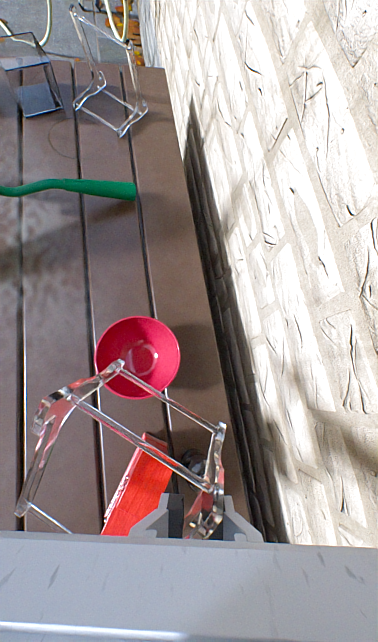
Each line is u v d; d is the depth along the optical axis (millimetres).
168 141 535
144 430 382
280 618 84
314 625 82
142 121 538
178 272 459
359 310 237
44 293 413
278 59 309
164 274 454
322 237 270
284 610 86
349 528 281
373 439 236
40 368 383
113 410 383
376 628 81
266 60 326
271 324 389
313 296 294
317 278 285
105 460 364
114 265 444
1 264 414
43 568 100
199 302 450
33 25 1367
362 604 88
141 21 1373
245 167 421
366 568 102
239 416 574
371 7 194
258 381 464
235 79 415
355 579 97
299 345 328
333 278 261
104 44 1411
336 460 287
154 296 440
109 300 426
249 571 100
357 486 262
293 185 308
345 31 216
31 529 331
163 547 110
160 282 448
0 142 473
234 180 464
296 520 386
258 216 393
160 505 150
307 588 94
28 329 394
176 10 709
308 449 333
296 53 273
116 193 445
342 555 107
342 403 266
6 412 361
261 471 492
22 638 80
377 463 235
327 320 274
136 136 525
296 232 311
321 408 299
